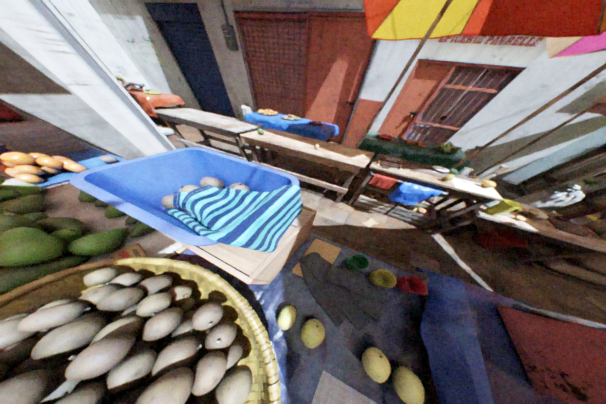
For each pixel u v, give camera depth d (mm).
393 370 343
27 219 407
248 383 243
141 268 398
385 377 299
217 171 385
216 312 293
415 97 2488
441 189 1175
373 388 320
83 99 1424
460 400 276
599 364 227
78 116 1451
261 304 415
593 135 2103
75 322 223
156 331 246
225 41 2853
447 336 350
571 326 264
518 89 1989
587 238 1069
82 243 417
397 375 317
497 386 270
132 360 208
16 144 765
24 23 1071
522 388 271
